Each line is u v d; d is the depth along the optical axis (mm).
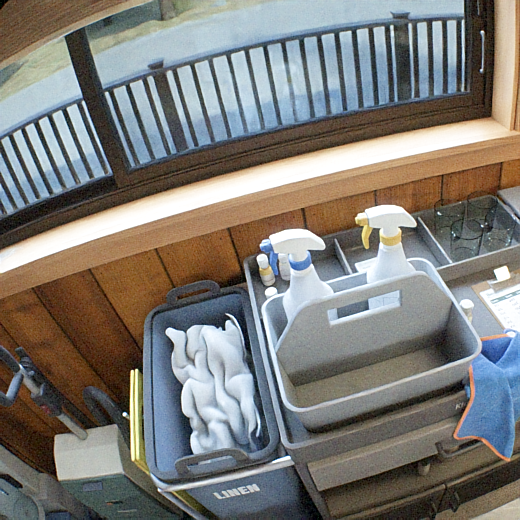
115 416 993
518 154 1066
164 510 1196
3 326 995
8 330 1005
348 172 965
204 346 937
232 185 966
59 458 1030
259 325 856
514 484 1452
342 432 675
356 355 788
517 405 741
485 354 780
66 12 598
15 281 905
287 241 650
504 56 924
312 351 746
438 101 1036
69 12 606
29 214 958
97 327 1093
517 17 814
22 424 1284
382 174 1006
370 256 1043
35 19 582
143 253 986
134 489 1065
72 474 1009
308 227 1068
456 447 1016
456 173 1075
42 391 910
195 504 975
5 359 804
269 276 988
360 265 1005
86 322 1071
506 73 945
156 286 1060
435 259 1010
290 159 1019
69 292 993
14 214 944
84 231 922
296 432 741
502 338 742
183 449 881
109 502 1088
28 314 994
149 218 917
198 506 990
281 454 727
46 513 1260
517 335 726
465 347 742
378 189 1048
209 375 930
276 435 742
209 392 874
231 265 1082
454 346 786
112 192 960
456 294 926
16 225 950
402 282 690
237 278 1115
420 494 1021
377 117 1028
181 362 913
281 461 715
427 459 1009
